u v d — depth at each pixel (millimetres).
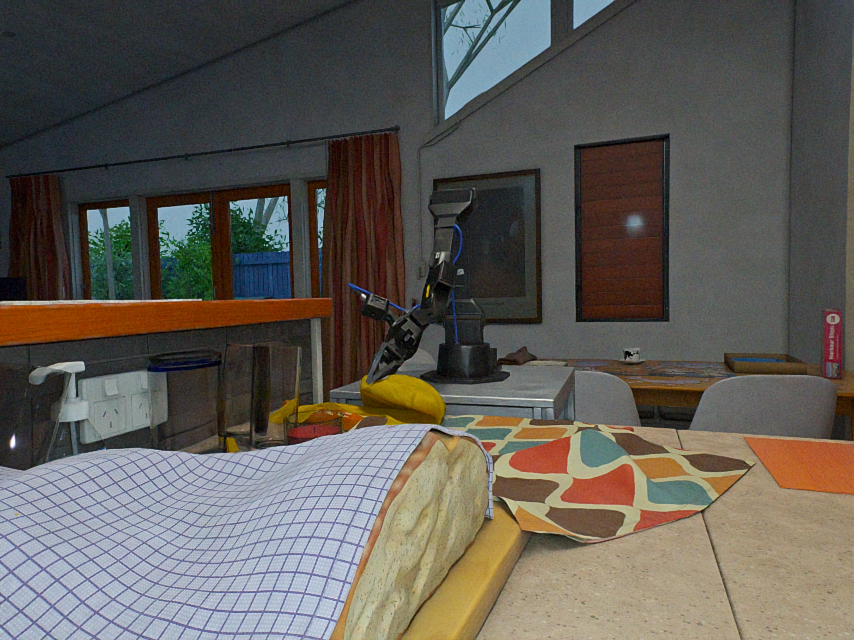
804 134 3160
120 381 698
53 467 349
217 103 4855
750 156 3497
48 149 5563
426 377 1313
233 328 905
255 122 4733
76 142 5435
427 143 4216
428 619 341
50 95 4962
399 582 324
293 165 4628
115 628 271
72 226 5553
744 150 3506
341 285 4388
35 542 291
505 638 360
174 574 301
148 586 293
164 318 736
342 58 4424
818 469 674
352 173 4318
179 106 4996
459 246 1320
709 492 602
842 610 390
